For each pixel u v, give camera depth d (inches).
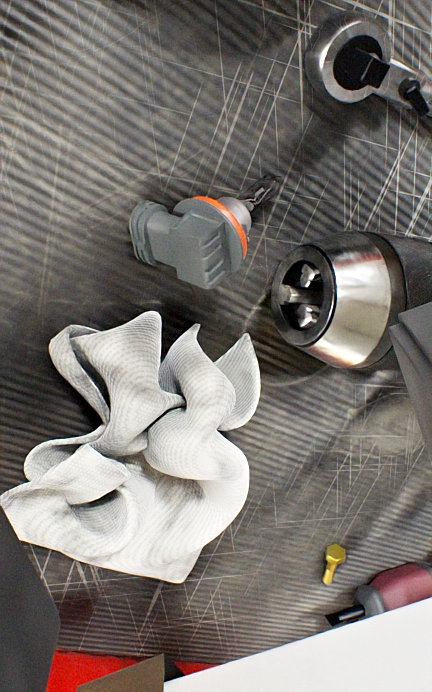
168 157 12.29
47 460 14.35
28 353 13.15
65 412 14.18
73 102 11.15
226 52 11.73
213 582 19.01
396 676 2.08
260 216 13.68
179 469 13.41
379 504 20.30
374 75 11.88
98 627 18.06
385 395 17.91
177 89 11.72
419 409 4.80
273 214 13.77
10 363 13.10
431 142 14.42
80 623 17.70
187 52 11.46
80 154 11.63
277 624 21.42
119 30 10.85
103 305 13.28
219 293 14.22
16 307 12.58
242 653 21.49
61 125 11.26
